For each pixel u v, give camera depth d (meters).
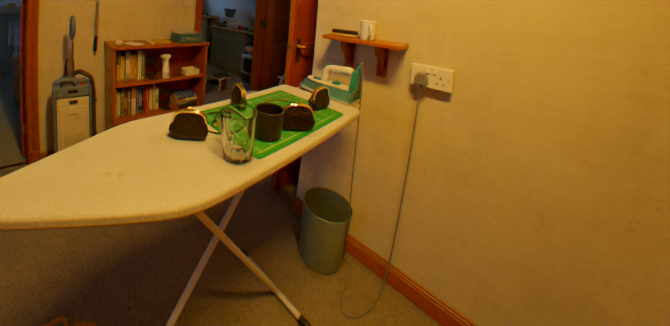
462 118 0.809
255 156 0.577
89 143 0.578
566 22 0.620
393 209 0.958
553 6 0.644
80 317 0.766
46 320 0.742
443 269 0.794
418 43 0.950
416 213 0.889
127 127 0.679
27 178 0.432
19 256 0.948
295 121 0.701
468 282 0.733
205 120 0.646
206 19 5.108
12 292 0.809
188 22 2.272
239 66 4.141
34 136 1.535
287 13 2.963
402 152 0.959
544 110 0.644
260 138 0.649
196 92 2.162
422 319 0.784
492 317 0.673
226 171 0.521
